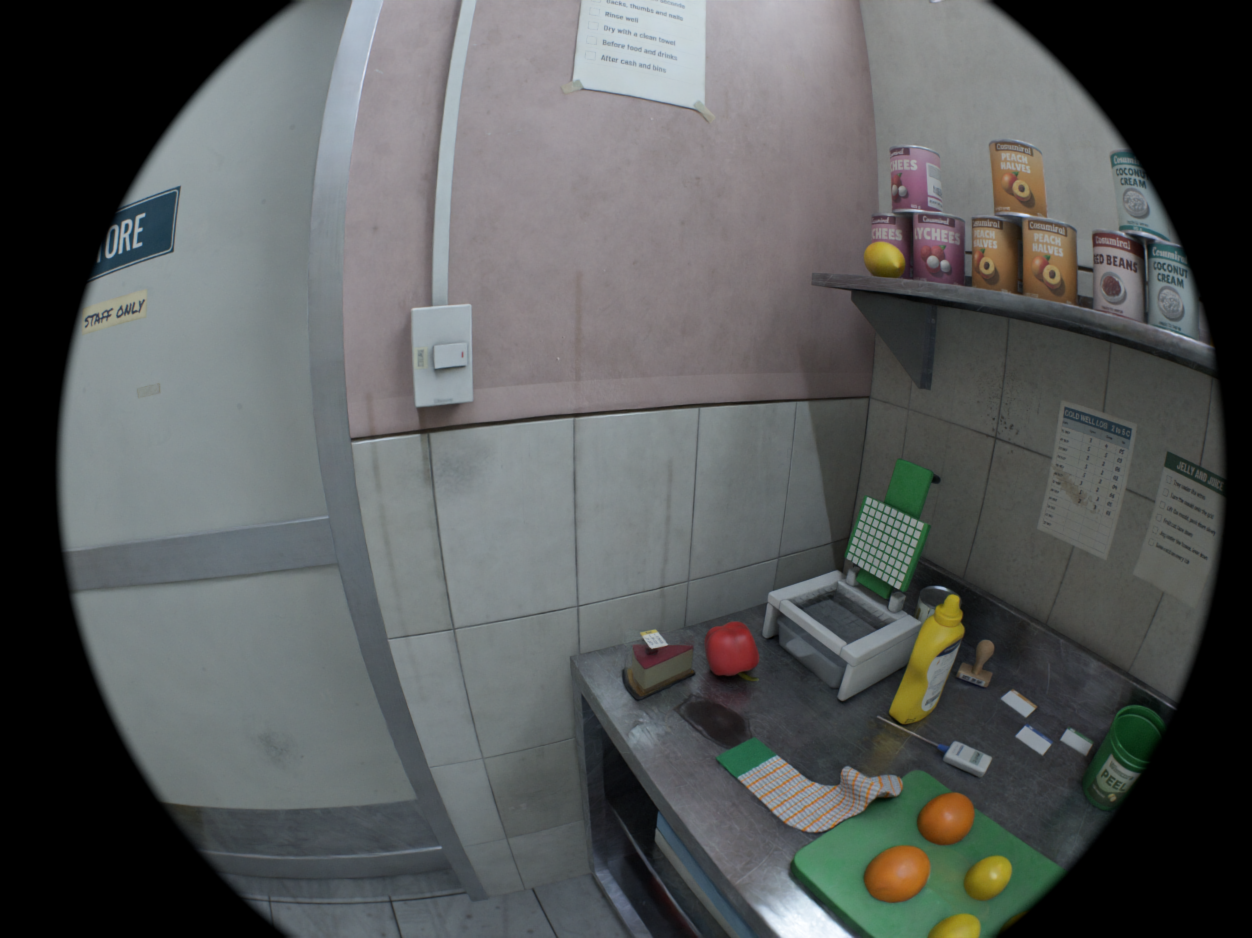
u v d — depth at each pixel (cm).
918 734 59.7
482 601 76.1
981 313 72.8
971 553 80.8
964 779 49.8
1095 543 57.1
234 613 68.4
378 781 89.9
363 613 67.3
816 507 101.5
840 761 57.2
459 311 59.8
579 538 80.3
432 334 59.2
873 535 78.0
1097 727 50.1
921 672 58.9
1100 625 55.3
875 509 78.3
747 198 75.3
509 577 77.0
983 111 58.8
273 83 46.4
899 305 77.9
